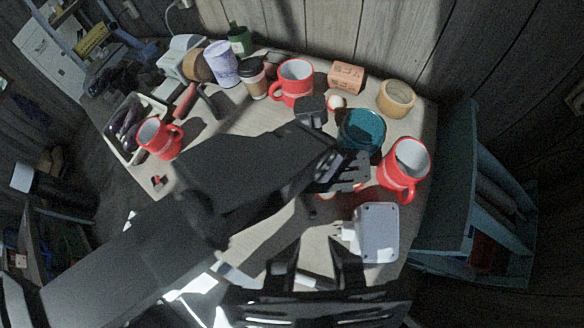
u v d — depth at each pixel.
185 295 0.293
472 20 0.189
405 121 0.400
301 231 0.336
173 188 0.406
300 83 0.371
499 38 0.168
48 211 0.738
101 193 1.370
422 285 0.789
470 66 0.268
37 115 1.159
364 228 0.262
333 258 0.181
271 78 0.494
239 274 0.722
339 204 0.347
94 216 1.273
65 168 1.490
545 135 0.182
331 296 0.114
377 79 0.463
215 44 0.428
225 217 0.094
